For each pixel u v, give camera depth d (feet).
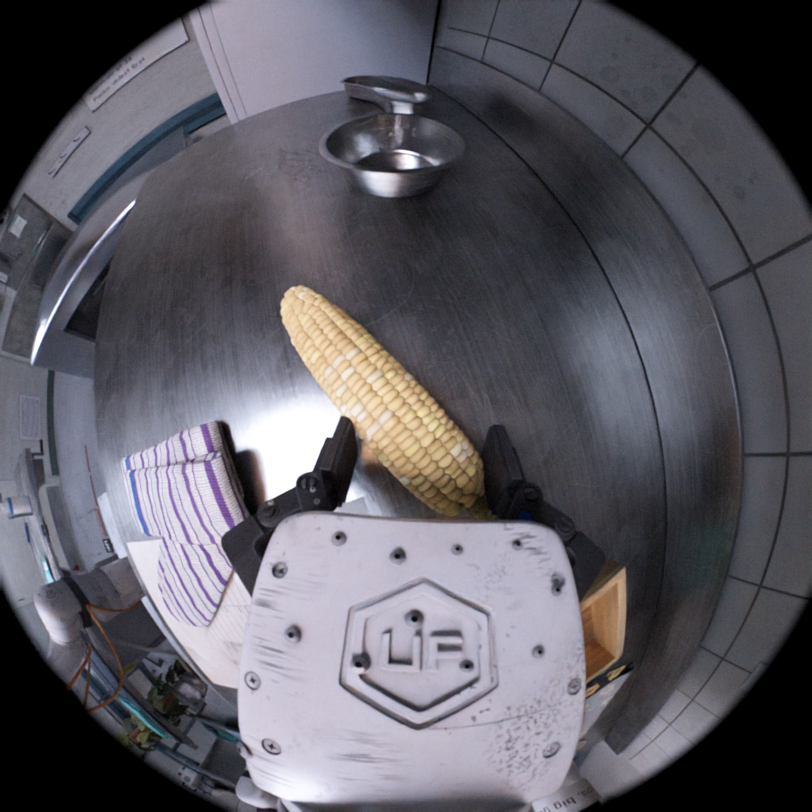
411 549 0.213
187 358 0.529
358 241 0.595
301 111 0.683
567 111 0.374
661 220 0.349
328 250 0.586
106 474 0.455
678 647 0.308
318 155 0.633
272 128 0.655
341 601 0.168
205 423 0.474
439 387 0.567
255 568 0.233
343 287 0.577
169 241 0.560
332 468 0.346
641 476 0.586
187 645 0.404
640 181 0.342
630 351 0.627
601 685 0.463
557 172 0.595
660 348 0.535
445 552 0.211
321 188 0.612
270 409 0.535
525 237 0.638
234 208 0.588
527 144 0.622
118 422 0.484
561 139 0.476
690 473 0.475
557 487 0.562
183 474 0.394
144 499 0.427
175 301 0.541
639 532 0.566
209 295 0.551
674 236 0.336
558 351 0.600
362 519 0.238
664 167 0.248
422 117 0.513
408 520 0.244
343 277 0.580
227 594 0.465
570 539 0.282
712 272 0.286
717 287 0.291
